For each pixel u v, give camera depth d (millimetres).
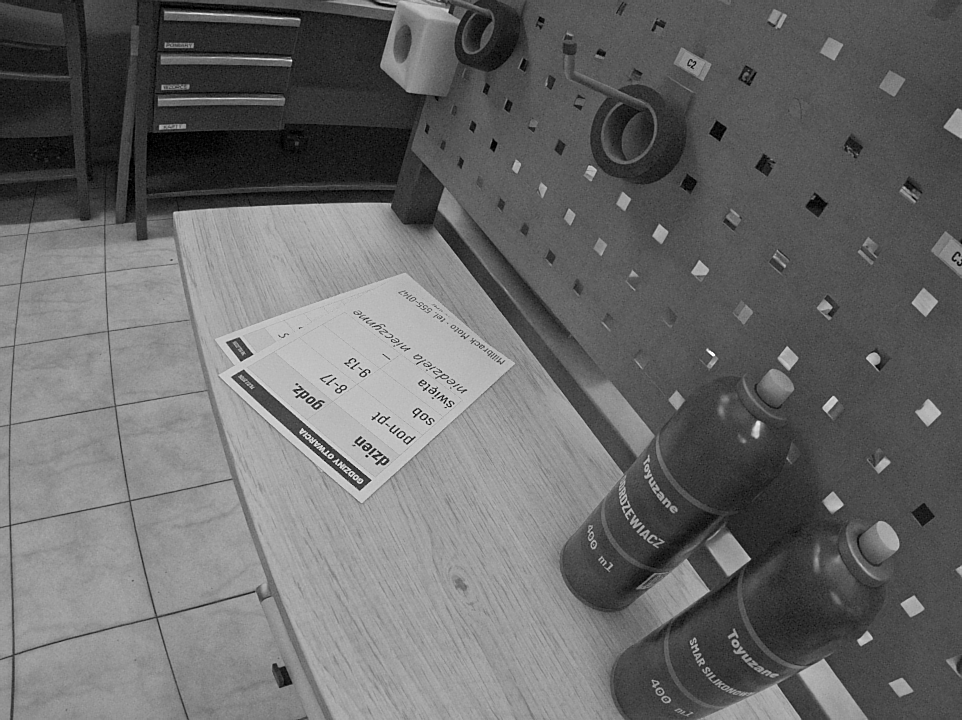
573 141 389
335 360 442
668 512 287
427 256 596
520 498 407
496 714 286
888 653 241
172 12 1252
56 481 1082
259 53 1528
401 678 285
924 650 225
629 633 351
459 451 420
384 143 2517
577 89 376
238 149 2071
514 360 518
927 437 222
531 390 496
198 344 419
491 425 450
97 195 1858
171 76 1414
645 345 368
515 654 317
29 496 1027
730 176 294
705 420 265
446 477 399
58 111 1769
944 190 198
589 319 407
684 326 340
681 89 305
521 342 541
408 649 299
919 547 227
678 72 306
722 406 261
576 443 467
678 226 331
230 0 1328
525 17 404
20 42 1445
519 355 526
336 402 412
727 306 312
